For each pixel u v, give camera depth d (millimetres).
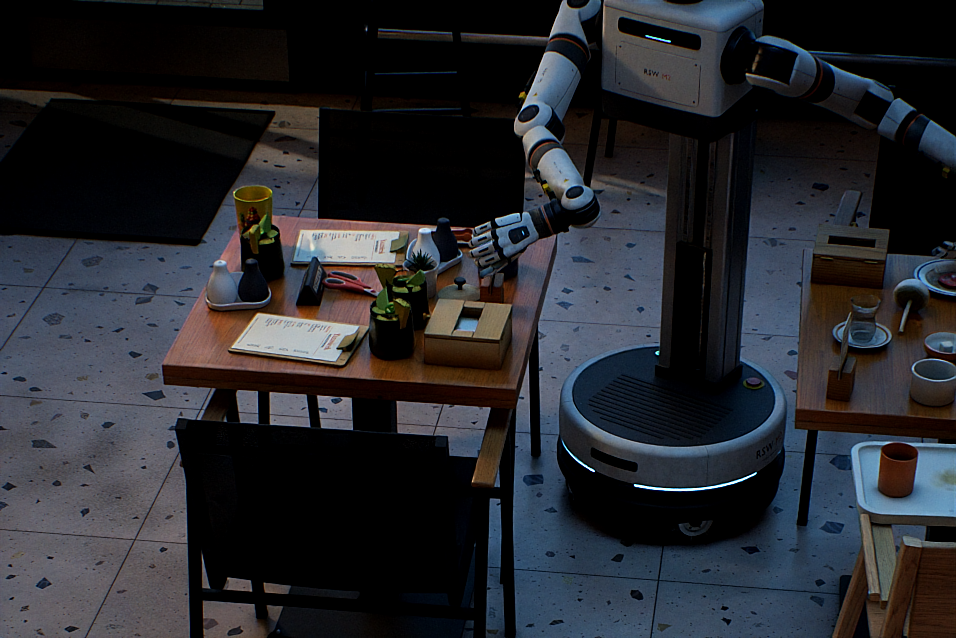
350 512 3869
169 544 4938
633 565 4879
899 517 3657
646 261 6168
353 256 4485
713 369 4981
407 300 4131
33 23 7201
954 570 3427
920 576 3437
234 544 3985
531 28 7003
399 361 4126
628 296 5985
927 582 3443
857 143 6883
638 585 4813
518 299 4344
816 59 4425
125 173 6639
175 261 6148
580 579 4831
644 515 4883
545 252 4524
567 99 4450
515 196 4909
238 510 3907
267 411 4733
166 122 6975
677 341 5090
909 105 4563
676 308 5030
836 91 4465
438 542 3915
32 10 7178
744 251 4891
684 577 4841
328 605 4073
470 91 7129
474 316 4202
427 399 4078
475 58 7083
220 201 6474
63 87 7233
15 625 4671
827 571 4864
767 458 4909
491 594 4780
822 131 6962
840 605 4719
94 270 6098
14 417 5412
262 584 4637
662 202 6502
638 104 4516
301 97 7173
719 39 4339
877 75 6941
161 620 4690
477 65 7095
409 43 7084
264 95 7186
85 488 5136
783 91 4379
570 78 4451
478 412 5447
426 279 4311
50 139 6854
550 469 5221
